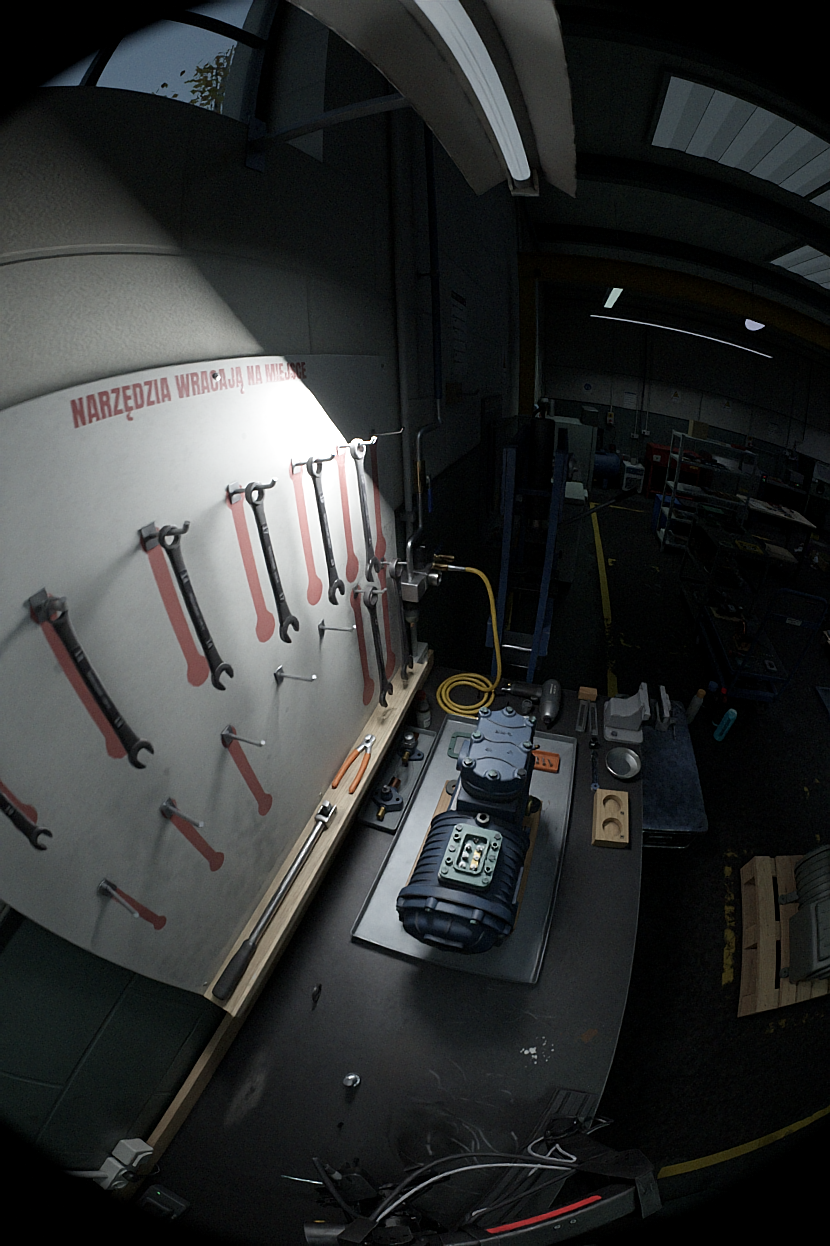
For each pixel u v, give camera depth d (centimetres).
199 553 40.6
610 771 100.8
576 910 71.8
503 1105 35.1
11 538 19.9
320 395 55.3
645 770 156.9
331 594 62.2
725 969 93.3
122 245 19.3
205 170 21.0
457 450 141.8
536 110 15.4
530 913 72.7
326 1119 32.3
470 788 64.0
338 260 50.6
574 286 510.9
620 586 363.8
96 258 17.7
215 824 47.5
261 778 57.6
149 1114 19.0
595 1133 45.8
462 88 13.3
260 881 58.6
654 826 133.2
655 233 249.8
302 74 19.8
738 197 108.1
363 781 80.8
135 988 30.4
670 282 163.6
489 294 155.3
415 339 87.6
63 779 25.8
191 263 27.7
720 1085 43.8
